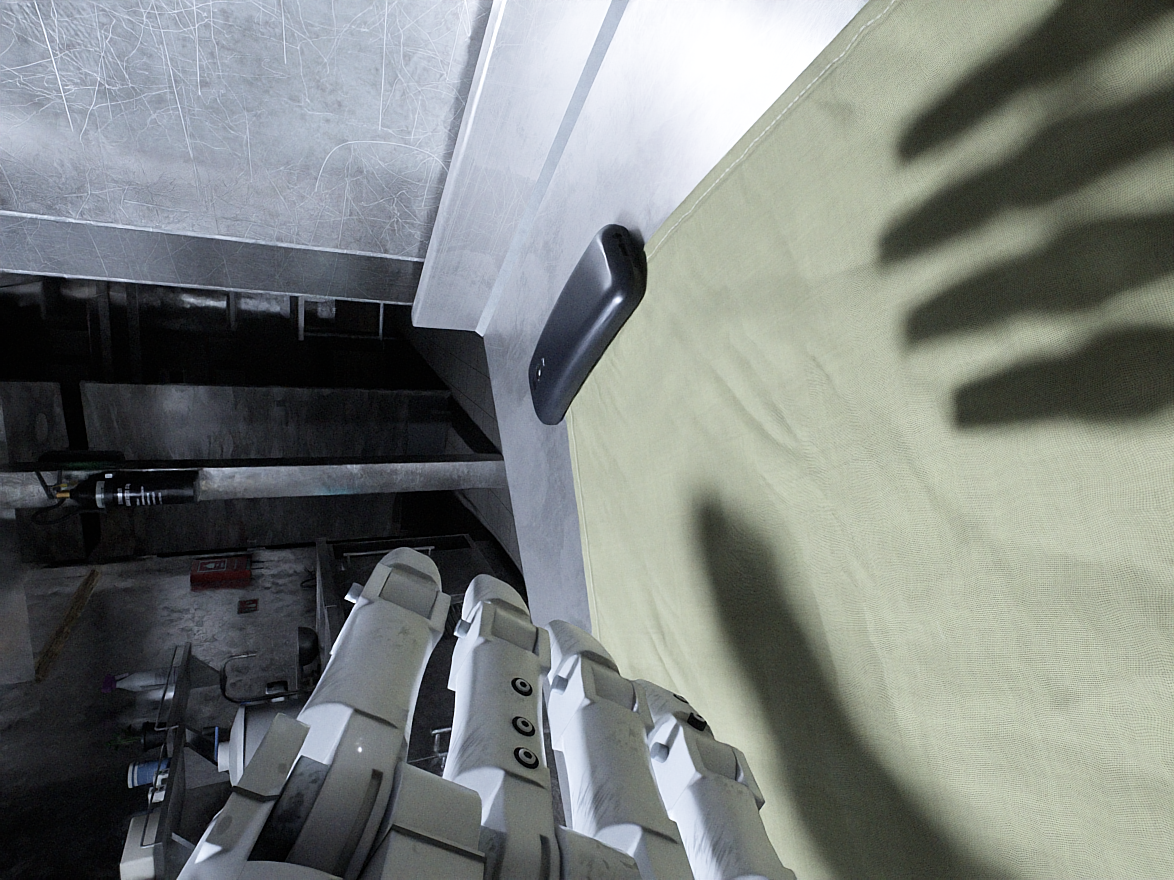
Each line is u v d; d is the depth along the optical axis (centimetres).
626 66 32.0
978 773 16.0
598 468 34.9
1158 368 12.6
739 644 24.3
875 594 18.7
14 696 276.9
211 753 258.3
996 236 15.5
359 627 9.1
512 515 319.0
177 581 382.8
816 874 20.9
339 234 46.2
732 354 24.5
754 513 23.5
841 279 19.7
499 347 50.8
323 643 301.0
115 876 205.2
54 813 224.5
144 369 561.6
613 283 30.1
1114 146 13.3
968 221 16.1
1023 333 14.9
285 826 6.0
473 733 8.4
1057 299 14.3
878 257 18.5
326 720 7.3
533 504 44.3
